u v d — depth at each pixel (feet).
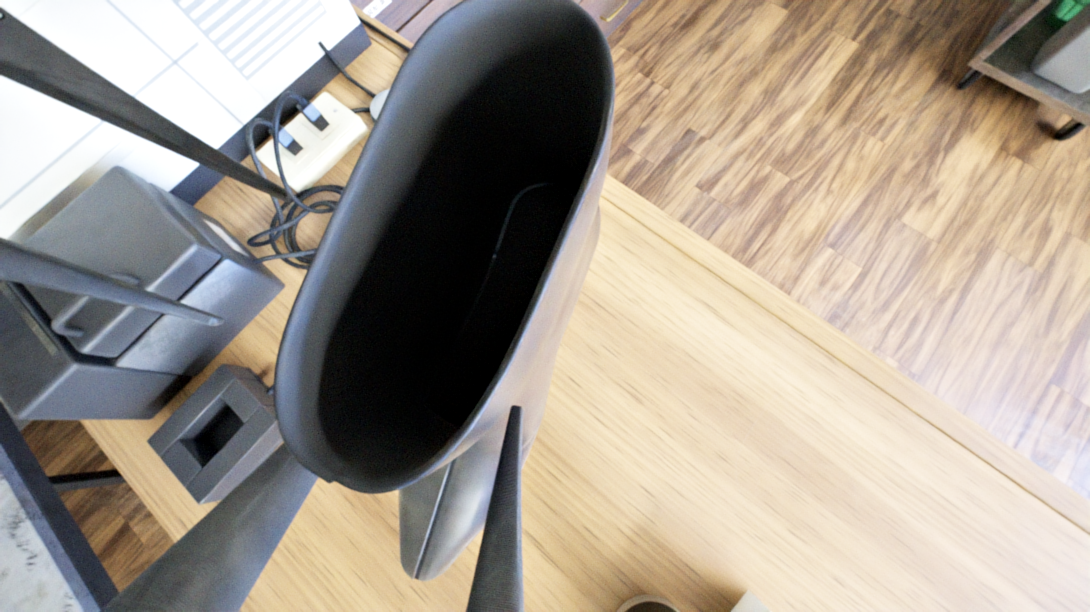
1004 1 5.404
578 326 1.503
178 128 0.525
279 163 1.509
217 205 1.724
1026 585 1.215
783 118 5.088
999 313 4.310
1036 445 3.951
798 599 1.238
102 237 1.229
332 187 1.644
